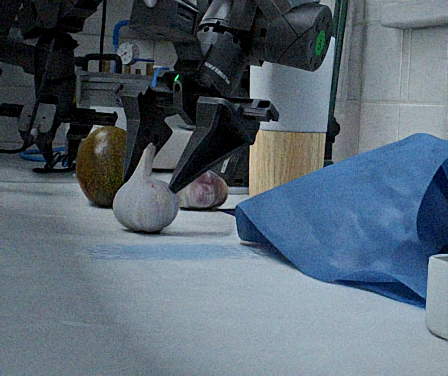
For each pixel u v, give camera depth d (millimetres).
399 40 1174
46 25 1145
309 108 905
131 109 777
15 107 1214
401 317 487
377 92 1219
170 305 481
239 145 772
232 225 821
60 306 456
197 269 592
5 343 376
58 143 1692
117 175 884
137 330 421
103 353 377
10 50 1162
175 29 726
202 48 785
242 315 470
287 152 899
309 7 802
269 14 798
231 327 442
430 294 448
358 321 473
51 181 1110
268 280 571
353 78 1281
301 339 428
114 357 372
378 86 1217
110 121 1230
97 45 1726
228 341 415
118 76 1514
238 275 581
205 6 1123
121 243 676
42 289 492
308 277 590
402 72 1165
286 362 386
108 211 860
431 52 1106
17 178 1121
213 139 765
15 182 1069
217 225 814
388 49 1198
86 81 1507
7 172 1194
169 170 1416
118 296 492
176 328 432
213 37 793
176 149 1375
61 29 1217
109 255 620
